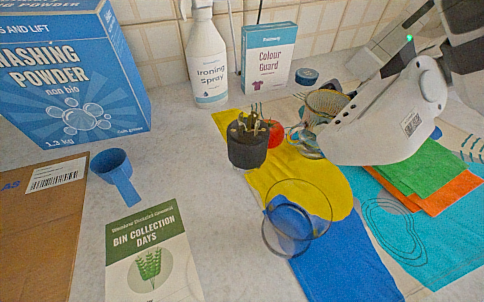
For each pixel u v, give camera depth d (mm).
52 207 291
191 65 375
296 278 232
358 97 240
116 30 318
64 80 298
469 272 236
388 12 625
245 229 270
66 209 289
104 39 275
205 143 380
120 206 295
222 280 231
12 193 309
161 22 425
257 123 249
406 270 236
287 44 422
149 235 266
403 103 169
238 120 261
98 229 273
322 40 605
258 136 259
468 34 140
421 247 253
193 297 221
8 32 247
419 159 325
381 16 628
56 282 231
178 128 409
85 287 230
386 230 266
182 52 481
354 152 190
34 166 342
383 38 182
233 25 481
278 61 444
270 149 366
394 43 183
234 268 239
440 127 399
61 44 268
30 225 275
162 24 428
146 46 445
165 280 232
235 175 330
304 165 340
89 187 318
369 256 246
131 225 276
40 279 233
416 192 291
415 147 172
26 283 231
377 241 257
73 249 253
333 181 318
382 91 215
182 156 359
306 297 220
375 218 277
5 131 409
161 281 231
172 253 251
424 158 327
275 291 224
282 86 497
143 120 382
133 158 357
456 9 138
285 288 226
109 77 311
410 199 292
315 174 328
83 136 372
